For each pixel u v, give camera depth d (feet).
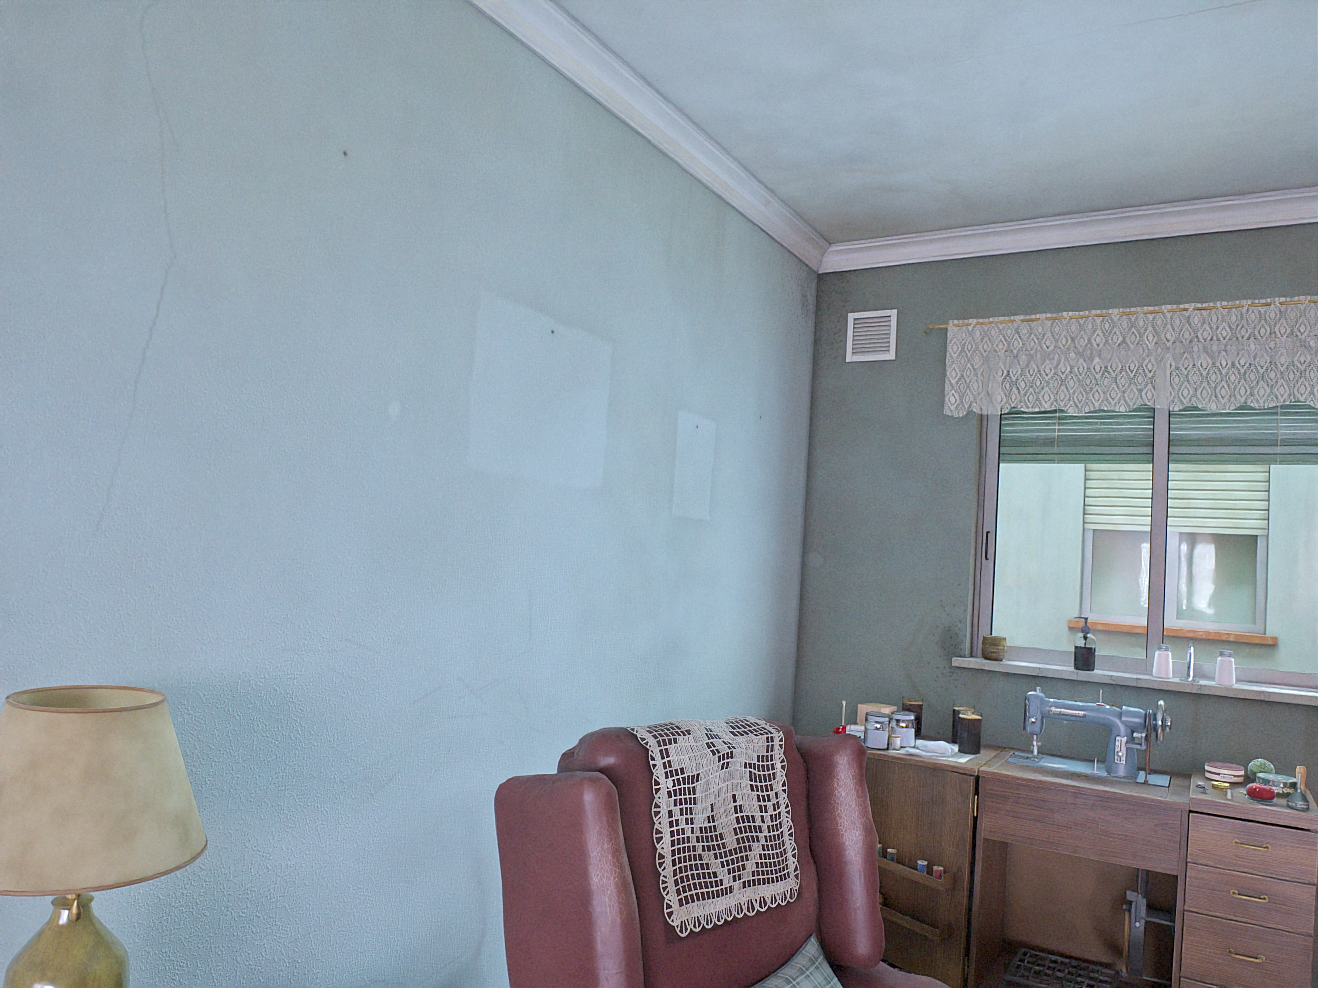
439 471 6.301
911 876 9.061
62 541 4.215
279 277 5.185
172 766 3.730
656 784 4.586
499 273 6.773
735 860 4.798
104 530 4.382
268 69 5.076
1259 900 7.430
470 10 6.433
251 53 4.981
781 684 11.325
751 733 5.235
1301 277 9.129
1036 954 9.289
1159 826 8.020
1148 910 8.678
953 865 8.870
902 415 11.253
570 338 7.528
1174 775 9.006
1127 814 8.166
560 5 6.856
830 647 11.475
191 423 4.755
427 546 6.221
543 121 7.161
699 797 4.778
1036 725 9.291
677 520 9.071
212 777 4.891
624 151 8.134
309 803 5.433
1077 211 10.029
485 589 6.723
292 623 5.314
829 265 11.877
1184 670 9.768
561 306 7.416
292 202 5.242
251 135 5.001
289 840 5.315
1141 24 6.530
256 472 5.092
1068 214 10.133
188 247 4.712
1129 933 9.235
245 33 4.944
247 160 4.986
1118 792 8.161
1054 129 8.221
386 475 5.900
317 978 5.491
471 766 6.631
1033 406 10.246
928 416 11.080
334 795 5.590
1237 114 7.663
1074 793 8.418
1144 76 7.215
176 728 4.713
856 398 11.591
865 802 5.313
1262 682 9.371
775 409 10.989
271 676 5.199
